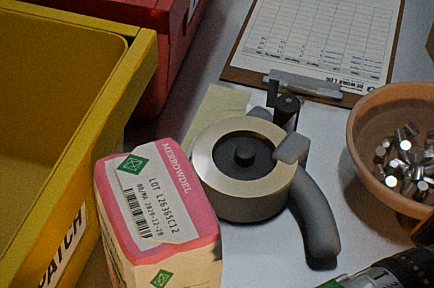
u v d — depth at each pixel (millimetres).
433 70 917
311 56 924
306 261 706
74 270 654
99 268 695
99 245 714
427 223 481
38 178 769
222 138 757
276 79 882
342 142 823
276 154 732
